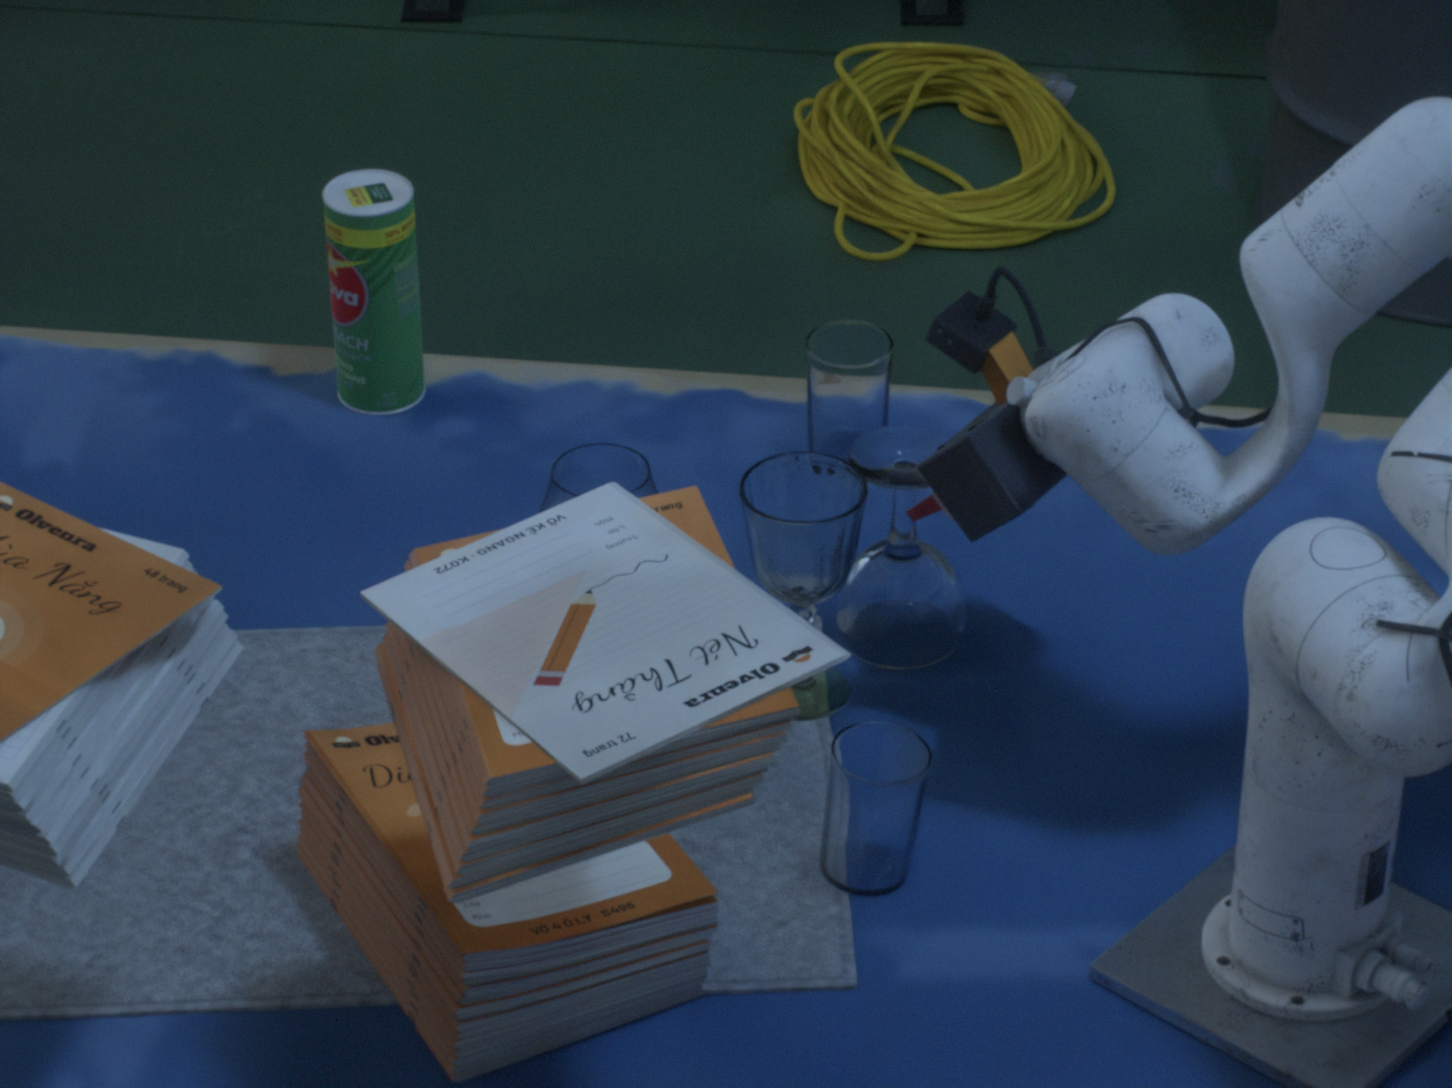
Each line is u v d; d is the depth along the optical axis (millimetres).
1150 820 2540
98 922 2457
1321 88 4380
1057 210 4617
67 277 4545
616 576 2173
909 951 2436
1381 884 2337
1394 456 2213
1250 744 2304
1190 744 2604
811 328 4446
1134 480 2363
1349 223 2275
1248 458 2370
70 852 2075
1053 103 4792
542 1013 2339
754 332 4439
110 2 5108
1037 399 2370
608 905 2343
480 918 2318
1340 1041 2347
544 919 2328
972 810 2549
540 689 2088
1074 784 2570
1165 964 2405
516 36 5033
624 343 4422
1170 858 2508
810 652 2087
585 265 4561
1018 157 4763
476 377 2978
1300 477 2861
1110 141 4794
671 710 2057
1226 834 2528
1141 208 4661
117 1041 2372
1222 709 2635
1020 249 4585
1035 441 2488
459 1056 2323
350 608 2735
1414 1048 2354
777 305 4487
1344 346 4409
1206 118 4840
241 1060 2358
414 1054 2362
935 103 4875
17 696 2089
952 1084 2338
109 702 2131
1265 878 2333
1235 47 4991
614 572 2177
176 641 2199
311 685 2657
